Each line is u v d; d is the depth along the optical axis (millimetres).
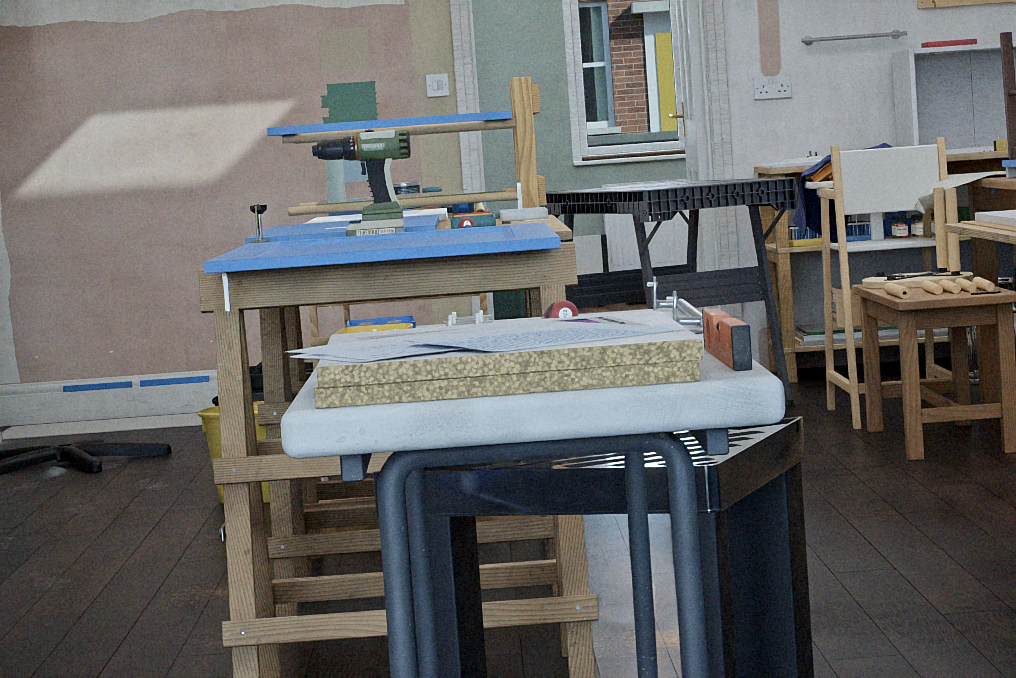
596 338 2133
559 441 2161
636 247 13885
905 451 6970
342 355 2141
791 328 8997
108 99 9404
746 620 3656
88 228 9442
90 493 7320
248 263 4068
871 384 7427
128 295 9464
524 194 6028
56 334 9472
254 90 9409
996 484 6241
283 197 9443
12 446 8747
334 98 9416
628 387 2067
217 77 9403
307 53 9401
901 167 7601
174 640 4963
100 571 5882
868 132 9456
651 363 2066
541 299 4240
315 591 4502
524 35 13879
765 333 9512
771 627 3643
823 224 7909
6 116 9403
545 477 3328
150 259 9455
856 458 6899
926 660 4297
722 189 8079
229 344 4228
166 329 9477
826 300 7978
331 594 4505
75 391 9472
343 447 2061
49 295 9460
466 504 3372
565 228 4963
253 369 8466
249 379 4346
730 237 9464
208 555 6007
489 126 6026
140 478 7589
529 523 5019
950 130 9414
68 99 9402
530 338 2168
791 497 3638
